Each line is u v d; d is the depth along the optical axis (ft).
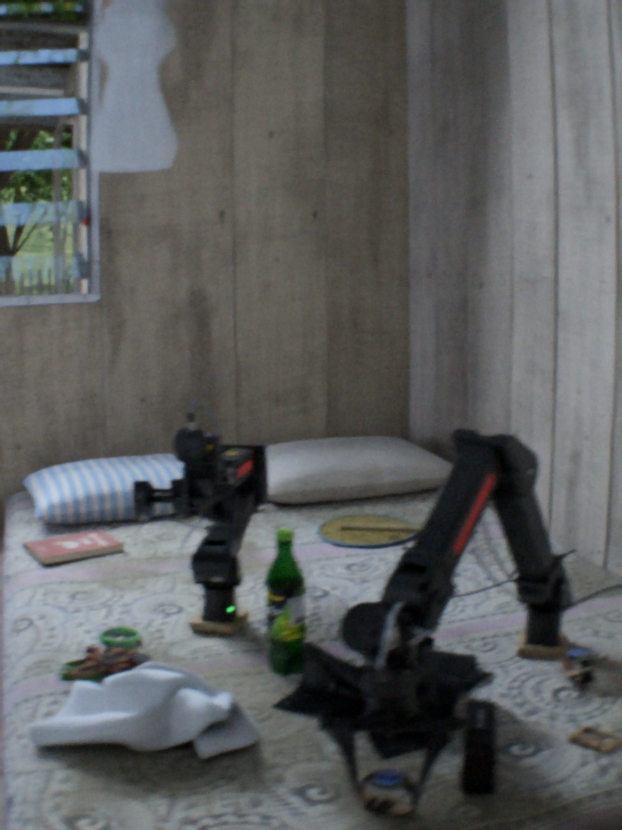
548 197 6.881
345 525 7.108
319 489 7.852
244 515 5.556
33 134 46.568
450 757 3.780
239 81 8.747
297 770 3.694
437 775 3.631
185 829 3.234
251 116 8.842
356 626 3.519
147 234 8.724
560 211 6.757
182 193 8.762
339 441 8.629
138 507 4.595
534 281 7.194
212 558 5.098
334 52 8.982
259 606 5.625
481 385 8.196
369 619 3.504
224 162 8.836
